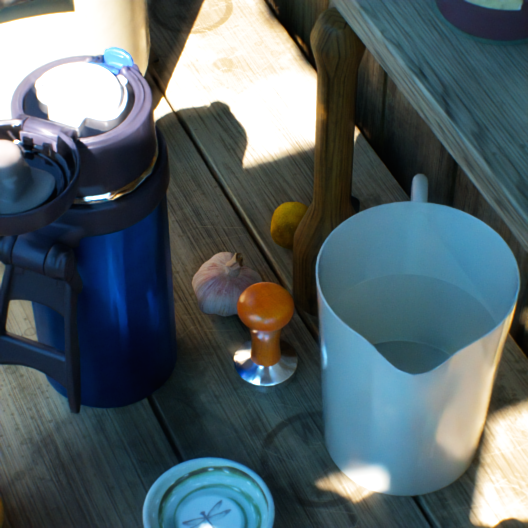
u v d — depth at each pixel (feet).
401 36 2.934
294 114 4.752
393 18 2.971
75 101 3.392
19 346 3.623
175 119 4.738
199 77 4.871
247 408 3.984
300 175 4.569
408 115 4.644
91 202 3.440
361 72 4.876
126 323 3.751
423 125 4.565
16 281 3.558
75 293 3.514
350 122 3.722
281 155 4.627
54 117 3.394
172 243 4.383
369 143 5.000
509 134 2.747
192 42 4.989
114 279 3.623
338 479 3.834
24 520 3.752
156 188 3.509
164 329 3.890
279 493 3.806
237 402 3.997
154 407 4.021
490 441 3.911
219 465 3.775
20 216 3.101
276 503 3.786
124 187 3.456
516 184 2.661
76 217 3.440
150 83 4.853
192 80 4.861
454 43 2.919
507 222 2.673
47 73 3.447
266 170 4.583
